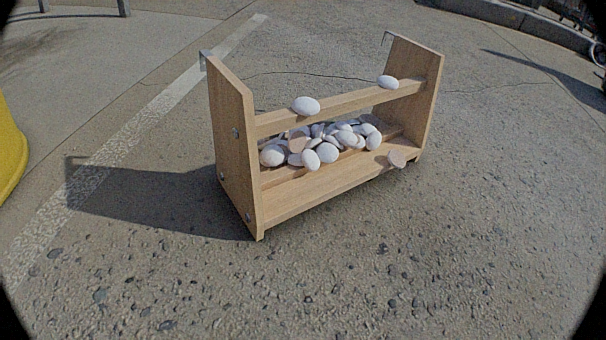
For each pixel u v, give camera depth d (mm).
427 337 373
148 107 708
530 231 544
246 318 368
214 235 458
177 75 855
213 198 516
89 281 369
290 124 416
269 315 375
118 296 362
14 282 337
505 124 890
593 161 804
